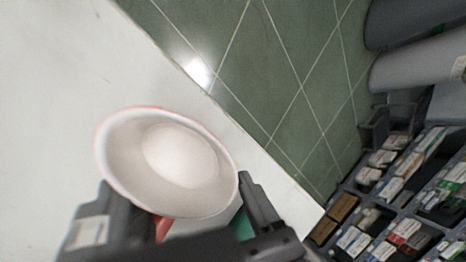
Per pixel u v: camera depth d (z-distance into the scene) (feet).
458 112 3.589
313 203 0.903
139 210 0.262
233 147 0.453
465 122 3.533
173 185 0.391
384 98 4.318
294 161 3.790
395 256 4.864
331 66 2.903
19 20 0.202
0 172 0.259
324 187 5.284
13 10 0.196
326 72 2.916
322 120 3.535
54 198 0.311
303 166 4.077
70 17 0.218
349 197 5.244
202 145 0.394
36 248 0.340
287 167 3.776
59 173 0.296
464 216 4.015
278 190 0.670
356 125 4.318
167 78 0.303
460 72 2.471
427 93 3.338
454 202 3.750
